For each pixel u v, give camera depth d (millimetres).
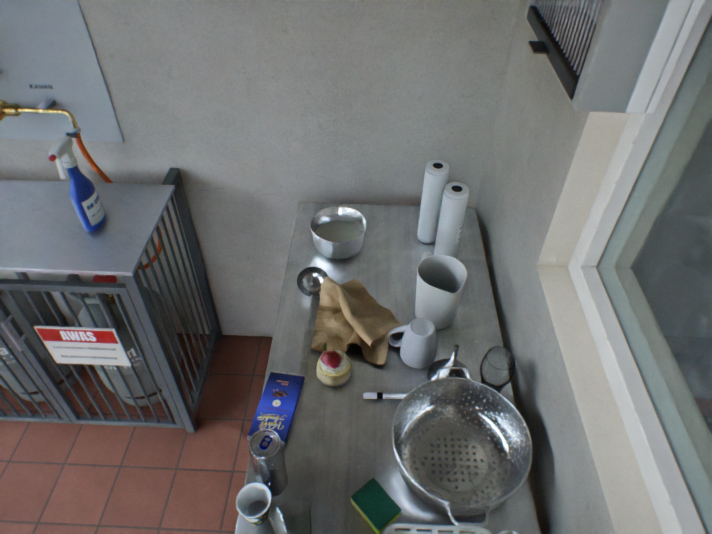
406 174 1683
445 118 1543
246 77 1480
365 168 1673
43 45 1434
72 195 1368
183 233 1896
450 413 1121
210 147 1643
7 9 1372
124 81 1503
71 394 2075
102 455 1897
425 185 1413
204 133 1609
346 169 1679
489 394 1072
